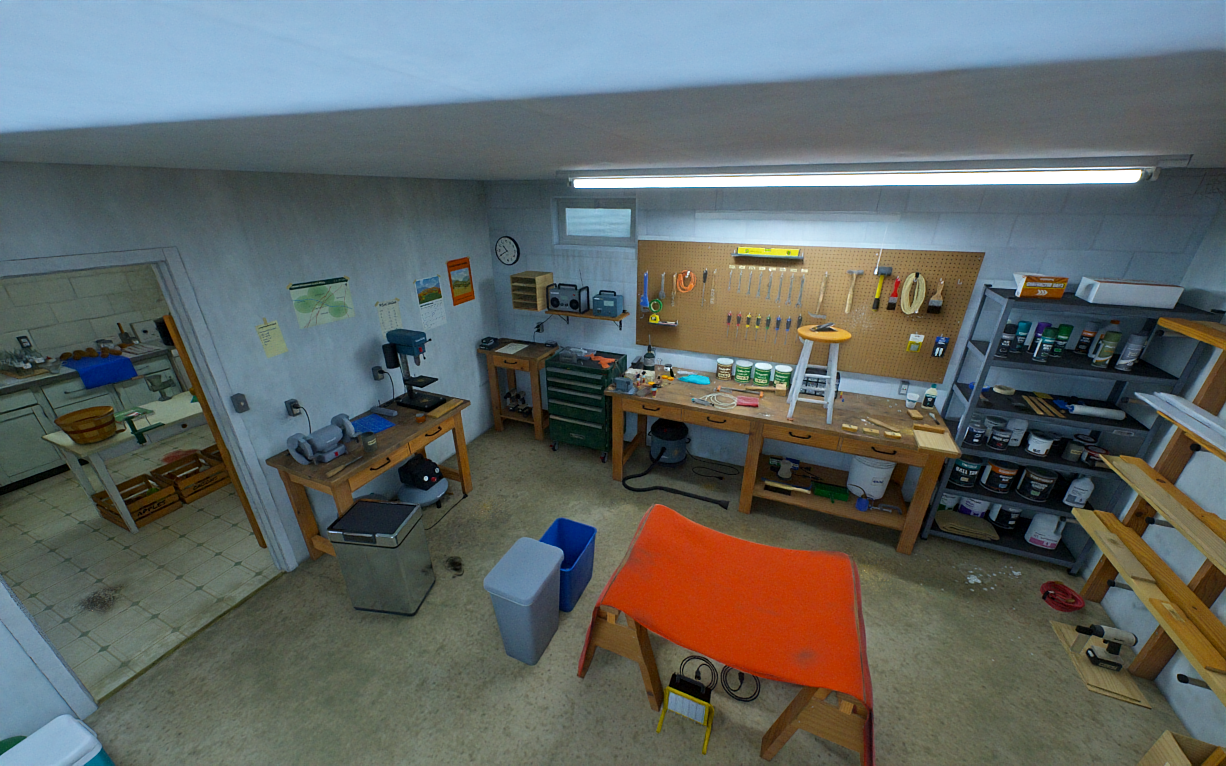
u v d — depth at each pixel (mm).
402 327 3548
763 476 3653
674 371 3941
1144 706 2195
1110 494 2826
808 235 3238
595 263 3988
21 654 1946
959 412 3275
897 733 2096
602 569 3018
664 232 3643
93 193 1925
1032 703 2218
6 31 364
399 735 2094
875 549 3181
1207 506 2193
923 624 2626
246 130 921
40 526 3422
